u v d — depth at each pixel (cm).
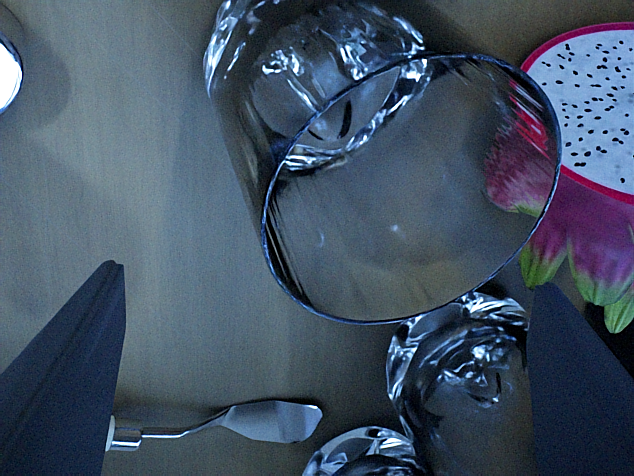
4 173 23.9
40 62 22.6
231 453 33.9
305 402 33.9
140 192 25.8
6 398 7.9
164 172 25.8
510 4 27.1
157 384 30.4
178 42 23.7
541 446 10.1
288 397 33.4
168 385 30.6
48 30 22.2
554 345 9.7
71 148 24.2
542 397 10.1
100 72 23.3
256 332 30.8
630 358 34.3
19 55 20.3
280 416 33.3
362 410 35.5
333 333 32.3
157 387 30.5
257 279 29.5
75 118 23.8
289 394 33.3
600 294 25.3
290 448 35.1
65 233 25.7
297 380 33.0
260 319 30.5
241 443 33.8
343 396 34.5
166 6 23.0
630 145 23.7
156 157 25.4
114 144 24.7
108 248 26.5
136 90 24.0
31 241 25.4
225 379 31.5
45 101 23.2
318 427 35.0
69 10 22.1
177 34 23.5
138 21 22.9
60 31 22.3
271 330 31.0
